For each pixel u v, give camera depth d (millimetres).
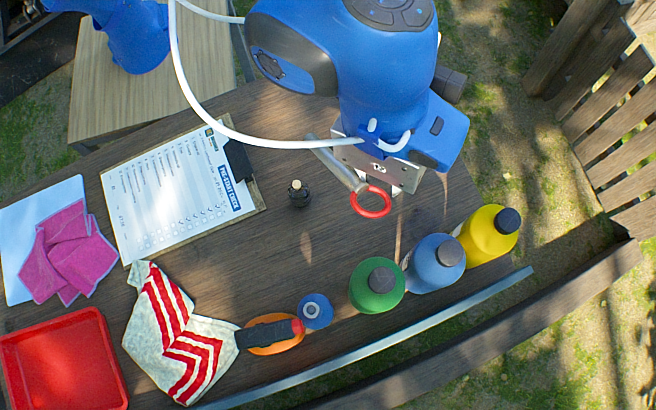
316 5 323
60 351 740
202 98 961
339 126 491
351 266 803
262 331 538
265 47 354
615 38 1242
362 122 398
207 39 1011
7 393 705
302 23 336
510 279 724
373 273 567
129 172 854
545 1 2037
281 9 343
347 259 807
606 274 1432
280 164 863
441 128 419
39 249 782
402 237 819
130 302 779
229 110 900
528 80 1815
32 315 763
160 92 968
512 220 586
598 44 1341
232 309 779
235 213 828
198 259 807
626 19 1665
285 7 341
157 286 770
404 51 308
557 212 1707
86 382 723
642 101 1235
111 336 758
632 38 1162
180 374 719
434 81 470
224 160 860
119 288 787
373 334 766
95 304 776
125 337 734
